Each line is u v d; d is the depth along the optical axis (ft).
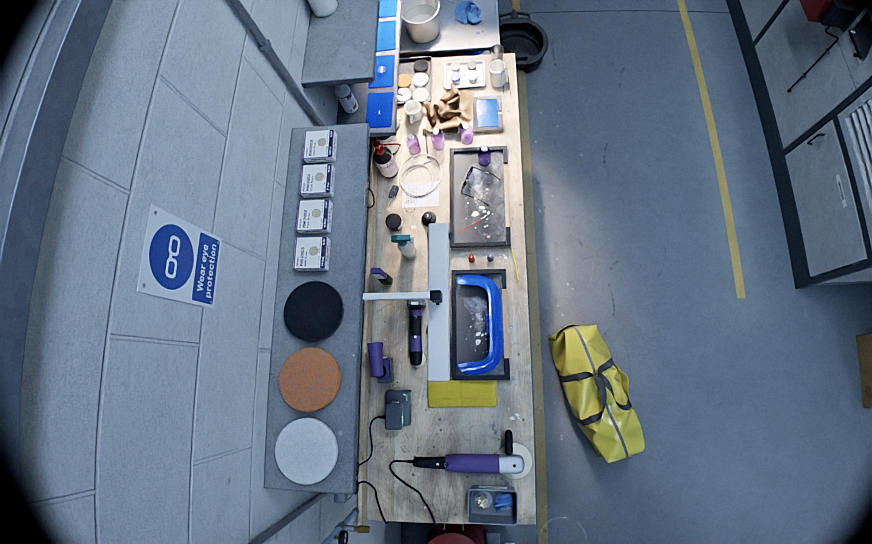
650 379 8.501
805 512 7.536
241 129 3.138
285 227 3.768
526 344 6.023
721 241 9.013
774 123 9.033
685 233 9.128
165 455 2.226
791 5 7.883
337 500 4.768
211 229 2.770
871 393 7.649
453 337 6.026
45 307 1.564
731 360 8.424
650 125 9.792
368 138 3.945
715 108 9.754
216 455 2.699
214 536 2.578
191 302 2.534
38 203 1.398
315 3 4.176
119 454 1.901
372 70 4.153
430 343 3.874
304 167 3.781
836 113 7.061
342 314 3.485
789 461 7.828
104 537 1.716
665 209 9.293
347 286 3.589
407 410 5.816
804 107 7.980
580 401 7.687
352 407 3.353
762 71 9.295
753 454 7.947
